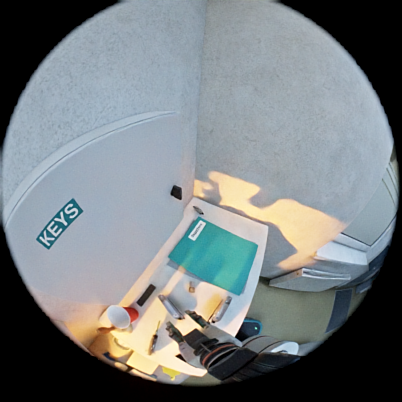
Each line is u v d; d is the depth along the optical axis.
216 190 0.594
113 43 0.060
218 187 0.576
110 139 0.100
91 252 0.104
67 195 0.070
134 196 0.166
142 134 0.139
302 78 0.167
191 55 0.219
